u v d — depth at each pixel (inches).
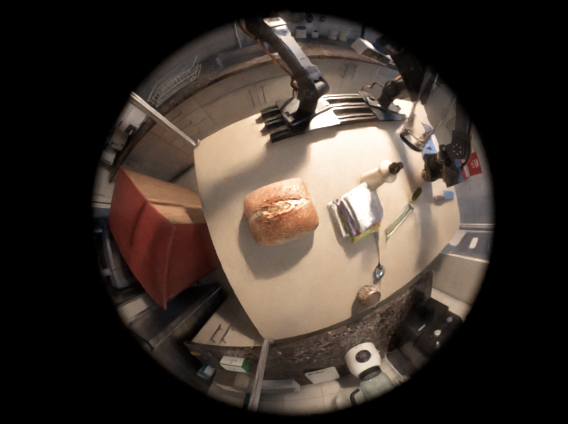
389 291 16.14
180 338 16.77
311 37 18.61
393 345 15.43
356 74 26.04
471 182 26.34
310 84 9.92
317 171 16.73
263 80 24.68
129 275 40.52
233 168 16.71
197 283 47.82
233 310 34.12
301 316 16.01
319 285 16.21
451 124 24.89
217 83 19.81
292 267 16.29
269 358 15.46
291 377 15.13
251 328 24.14
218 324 26.56
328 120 15.56
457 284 15.19
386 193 16.68
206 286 45.44
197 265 26.48
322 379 14.41
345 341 15.68
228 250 16.32
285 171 16.71
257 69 20.29
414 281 18.91
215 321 28.14
